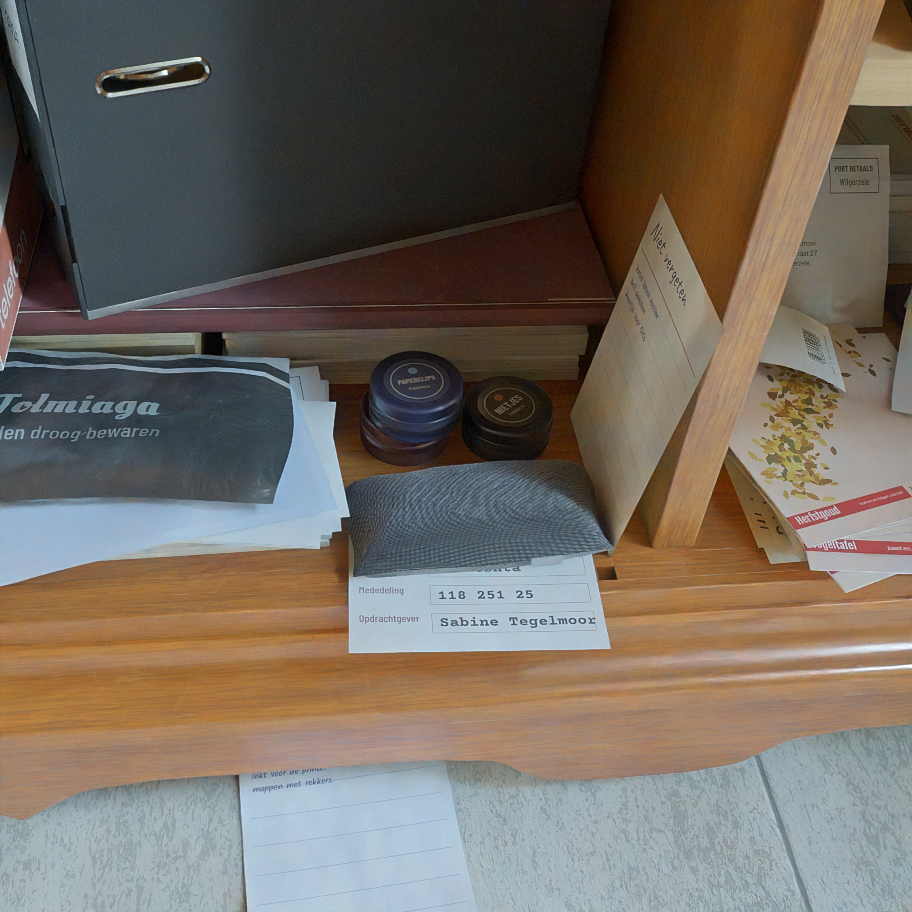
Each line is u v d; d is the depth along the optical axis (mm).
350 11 493
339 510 522
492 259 599
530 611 524
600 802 637
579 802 636
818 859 622
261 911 574
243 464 503
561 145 604
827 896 607
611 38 596
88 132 474
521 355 632
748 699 567
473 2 519
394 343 613
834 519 550
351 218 571
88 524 495
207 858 596
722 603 555
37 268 564
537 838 619
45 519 496
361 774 638
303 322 558
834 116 389
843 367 637
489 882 599
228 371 549
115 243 517
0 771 541
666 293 510
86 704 520
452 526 523
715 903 599
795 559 558
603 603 542
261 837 606
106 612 506
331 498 516
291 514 508
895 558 541
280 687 533
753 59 414
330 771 637
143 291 542
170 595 516
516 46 547
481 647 506
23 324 538
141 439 506
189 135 497
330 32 495
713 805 641
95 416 518
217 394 535
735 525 573
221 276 558
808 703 590
